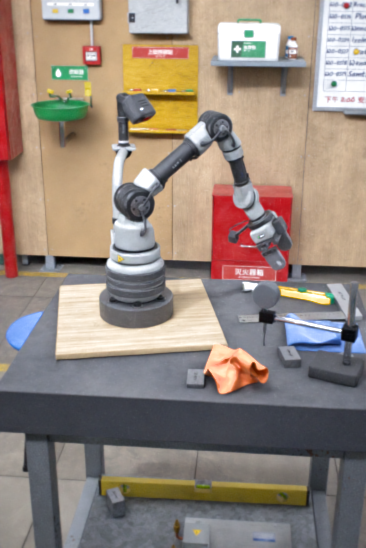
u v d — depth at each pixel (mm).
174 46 3673
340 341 1572
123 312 1617
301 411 1365
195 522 1826
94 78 3776
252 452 1463
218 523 1877
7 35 3628
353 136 3774
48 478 1526
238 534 1840
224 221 3765
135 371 1478
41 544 1598
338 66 3634
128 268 1603
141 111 1840
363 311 1758
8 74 3665
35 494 1546
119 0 3619
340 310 1756
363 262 4033
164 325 1645
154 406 1389
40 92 3828
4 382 1434
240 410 1375
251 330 1657
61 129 3643
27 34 3720
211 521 1884
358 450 1387
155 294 1638
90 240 4124
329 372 1434
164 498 2016
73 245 4144
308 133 3788
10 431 1440
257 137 3819
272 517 1947
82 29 3687
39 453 1504
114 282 1625
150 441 1474
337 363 1458
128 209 1567
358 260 4031
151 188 1581
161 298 1661
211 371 1395
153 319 1633
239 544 1807
